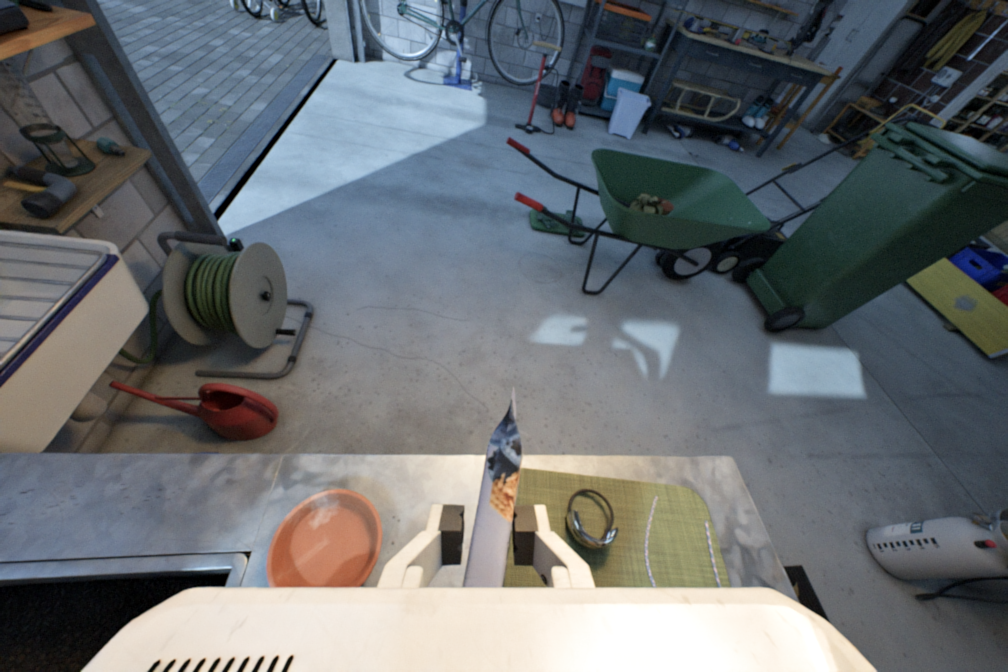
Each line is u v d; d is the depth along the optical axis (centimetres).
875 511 146.2
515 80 325.2
